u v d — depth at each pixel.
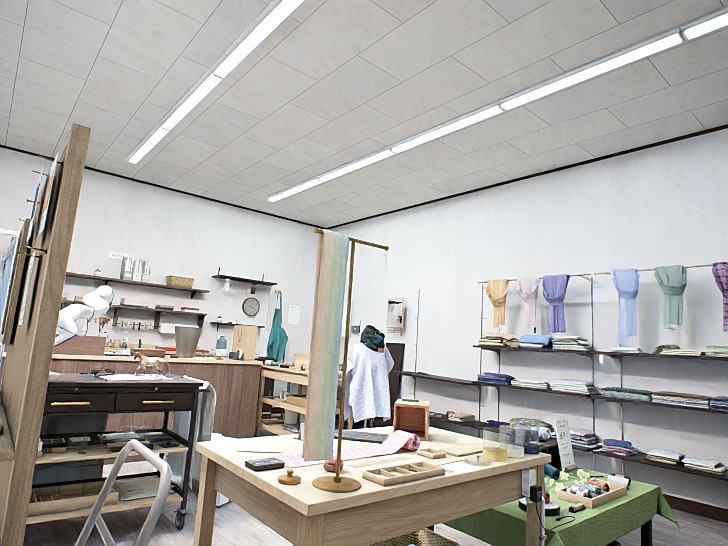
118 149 5.096
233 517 2.896
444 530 2.909
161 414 4.112
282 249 7.434
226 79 3.568
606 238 4.341
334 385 1.299
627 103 3.525
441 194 5.902
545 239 4.823
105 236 5.784
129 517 2.774
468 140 4.340
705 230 3.735
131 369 3.985
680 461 3.453
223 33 3.022
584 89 3.383
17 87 3.868
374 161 4.857
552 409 4.486
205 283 6.568
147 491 2.645
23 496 0.732
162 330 5.980
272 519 1.329
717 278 3.398
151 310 5.883
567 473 2.777
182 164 5.434
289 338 7.379
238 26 2.944
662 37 2.745
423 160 4.873
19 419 0.758
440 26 2.826
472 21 2.763
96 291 2.603
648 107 3.558
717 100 3.391
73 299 5.500
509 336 4.696
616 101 3.509
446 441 2.022
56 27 3.051
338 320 1.329
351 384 4.030
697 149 3.866
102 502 1.330
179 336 4.451
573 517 2.005
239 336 4.957
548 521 1.942
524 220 5.051
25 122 4.543
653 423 3.808
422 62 3.198
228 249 6.837
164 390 2.634
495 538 2.022
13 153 5.230
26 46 3.281
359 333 6.907
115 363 3.909
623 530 2.225
